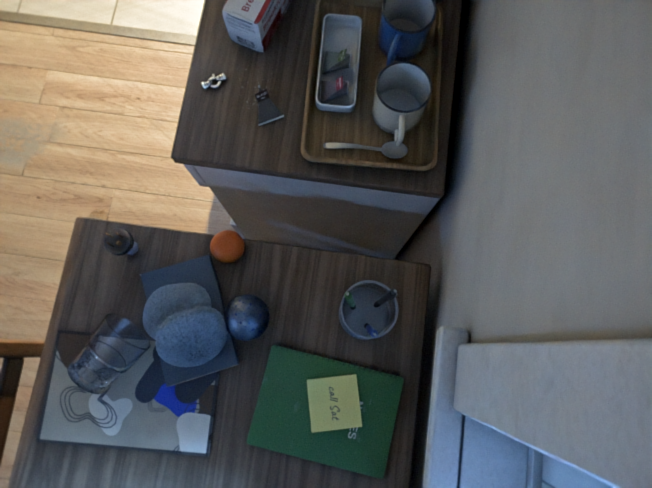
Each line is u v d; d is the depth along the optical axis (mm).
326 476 749
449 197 850
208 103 819
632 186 308
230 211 1107
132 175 1629
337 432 751
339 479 748
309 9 858
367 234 1143
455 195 805
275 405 758
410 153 799
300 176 799
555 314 390
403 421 767
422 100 786
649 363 243
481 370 498
